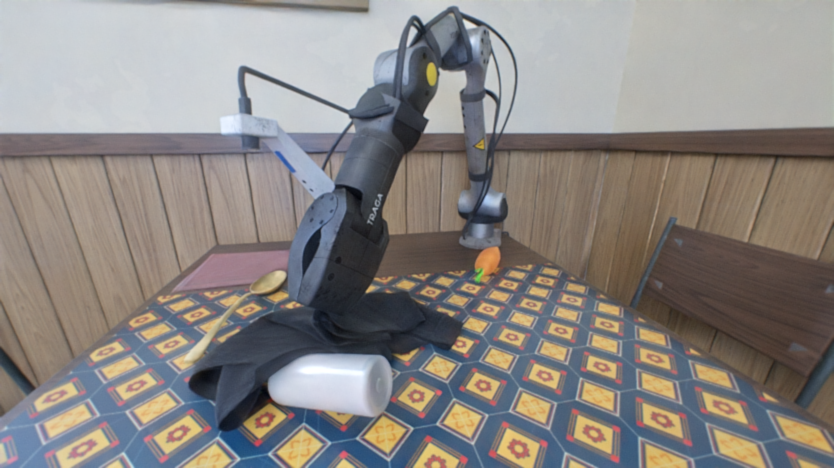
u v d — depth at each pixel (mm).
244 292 557
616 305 508
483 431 290
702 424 296
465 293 550
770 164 632
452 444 277
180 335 434
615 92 963
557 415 306
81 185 768
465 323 460
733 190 695
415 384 346
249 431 291
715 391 334
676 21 789
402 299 472
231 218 858
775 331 571
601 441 280
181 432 290
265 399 326
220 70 752
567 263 1125
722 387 340
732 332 633
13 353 854
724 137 688
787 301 563
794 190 601
